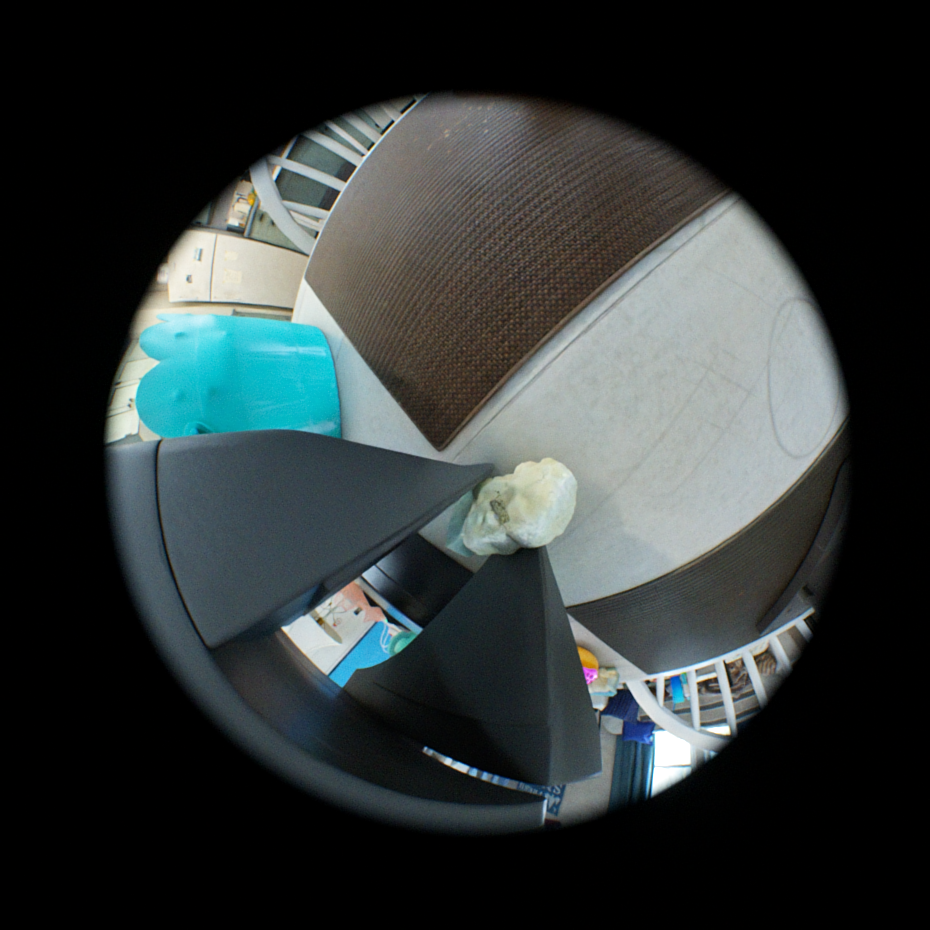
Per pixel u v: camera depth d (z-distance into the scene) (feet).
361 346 0.272
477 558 0.349
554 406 0.195
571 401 0.185
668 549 0.177
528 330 0.168
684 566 0.164
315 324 0.329
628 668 0.322
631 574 0.217
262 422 0.197
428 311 0.202
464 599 0.170
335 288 0.248
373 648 2.562
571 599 0.291
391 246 0.169
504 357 0.191
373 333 0.251
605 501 0.205
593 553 0.237
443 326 0.202
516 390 0.207
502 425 0.230
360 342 0.271
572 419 0.191
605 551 0.227
